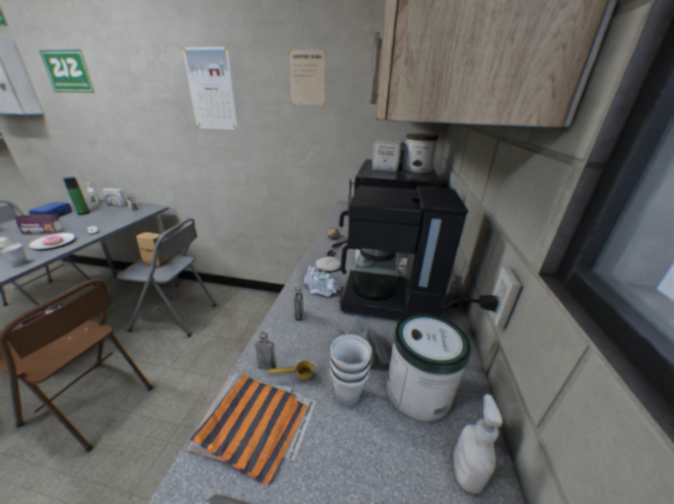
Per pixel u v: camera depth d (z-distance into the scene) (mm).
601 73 422
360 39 1548
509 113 487
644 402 305
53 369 1219
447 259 741
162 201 2314
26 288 2477
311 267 1069
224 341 1989
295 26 1581
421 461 529
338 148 1839
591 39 423
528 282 561
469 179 1072
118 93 1967
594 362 371
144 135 2075
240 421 575
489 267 771
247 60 1709
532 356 515
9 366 1090
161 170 2182
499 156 793
